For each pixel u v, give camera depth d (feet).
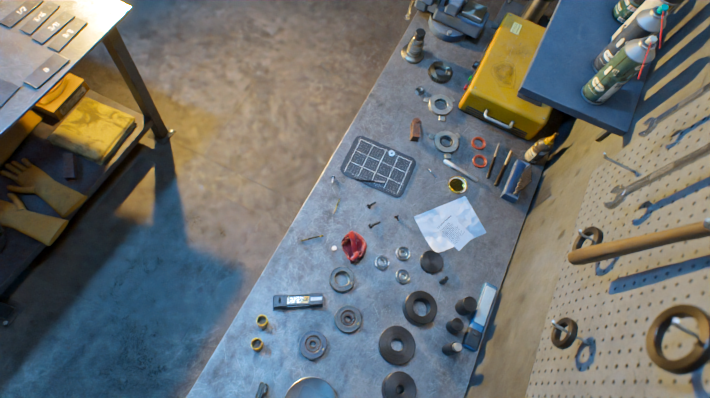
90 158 7.385
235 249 7.829
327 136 8.898
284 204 8.250
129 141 7.624
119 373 6.952
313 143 8.799
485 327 4.971
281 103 9.039
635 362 2.507
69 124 7.411
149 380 6.962
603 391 2.637
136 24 9.260
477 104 5.763
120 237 7.672
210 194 8.141
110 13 5.913
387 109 5.866
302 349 4.551
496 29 6.164
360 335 4.763
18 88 5.362
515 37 6.016
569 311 3.376
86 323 7.145
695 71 3.617
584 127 5.247
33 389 6.775
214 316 7.389
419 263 5.140
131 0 9.451
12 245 6.816
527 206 5.596
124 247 7.620
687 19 4.249
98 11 5.900
